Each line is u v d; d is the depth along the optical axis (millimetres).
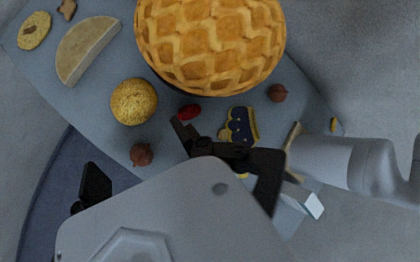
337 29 222
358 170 163
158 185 64
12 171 475
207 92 204
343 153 198
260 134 318
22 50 203
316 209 237
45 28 210
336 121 391
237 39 154
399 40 129
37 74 216
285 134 335
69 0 217
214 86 196
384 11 121
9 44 191
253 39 158
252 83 200
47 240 815
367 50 201
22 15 196
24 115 449
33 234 777
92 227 53
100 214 58
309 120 357
